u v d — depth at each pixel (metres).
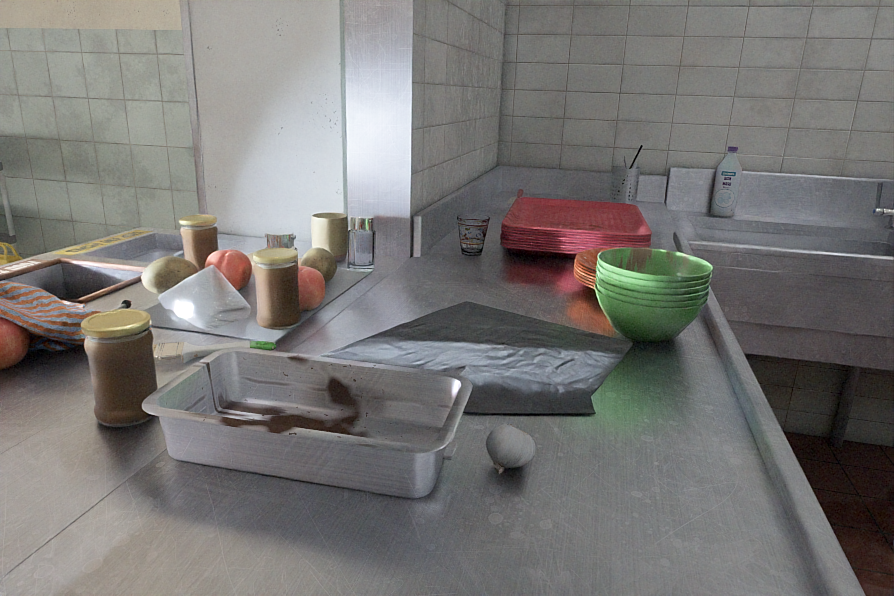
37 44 2.887
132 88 2.833
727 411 0.796
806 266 1.704
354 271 1.340
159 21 2.706
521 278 1.340
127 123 2.892
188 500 0.591
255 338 0.967
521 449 0.634
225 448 0.628
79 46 2.837
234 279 1.155
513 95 2.433
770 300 1.757
